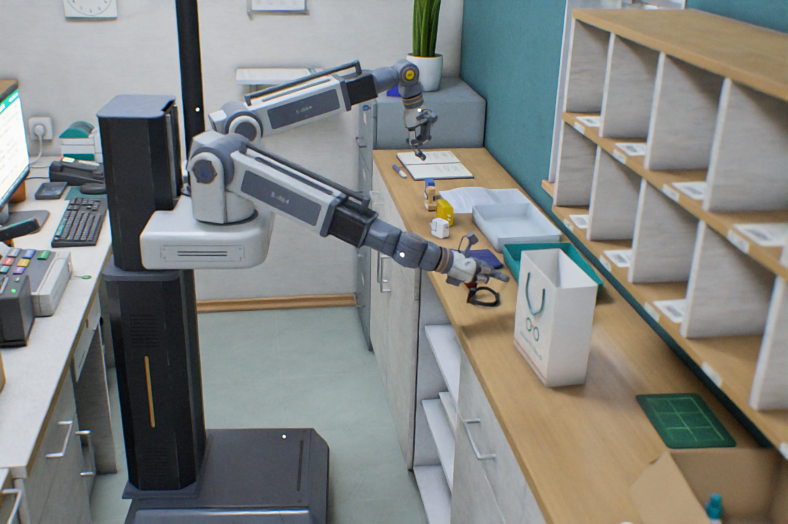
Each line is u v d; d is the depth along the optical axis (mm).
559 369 1726
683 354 1853
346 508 2757
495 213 2618
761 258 1098
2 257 2418
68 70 3510
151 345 2201
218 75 3606
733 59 1203
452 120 3331
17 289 2116
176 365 2246
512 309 2062
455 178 2994
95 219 2893
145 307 2158
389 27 3634
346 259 4024
